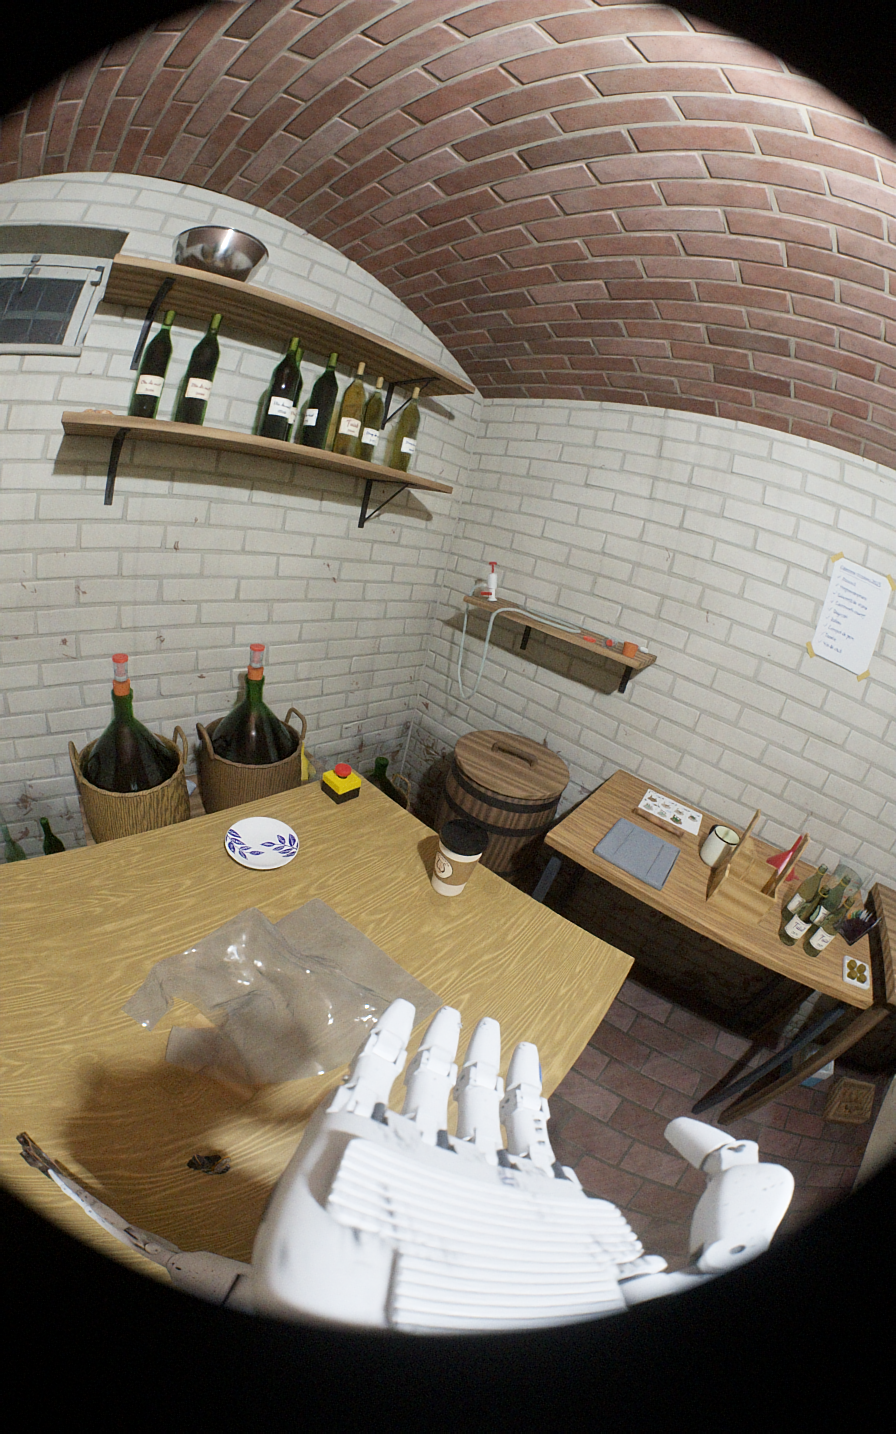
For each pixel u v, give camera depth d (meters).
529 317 1.057
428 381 1.195
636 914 1.324
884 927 0.505
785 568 0.962
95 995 0.339
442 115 0.352
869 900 0.696
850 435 0.696
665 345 0.894
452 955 0.625
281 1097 0.314
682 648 1.216
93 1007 0.319
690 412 1.092
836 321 0.435
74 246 0.476
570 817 1.051
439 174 0.554
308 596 1.421
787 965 0.530
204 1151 0.191
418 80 0.246
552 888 1.582
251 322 0.839
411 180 0.588
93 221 0.415
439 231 0.781
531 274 0.861
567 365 1.209
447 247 0.844
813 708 0.922
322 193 0.653
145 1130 0.181
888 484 0.669
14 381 0.519
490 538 1.695
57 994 0.301
